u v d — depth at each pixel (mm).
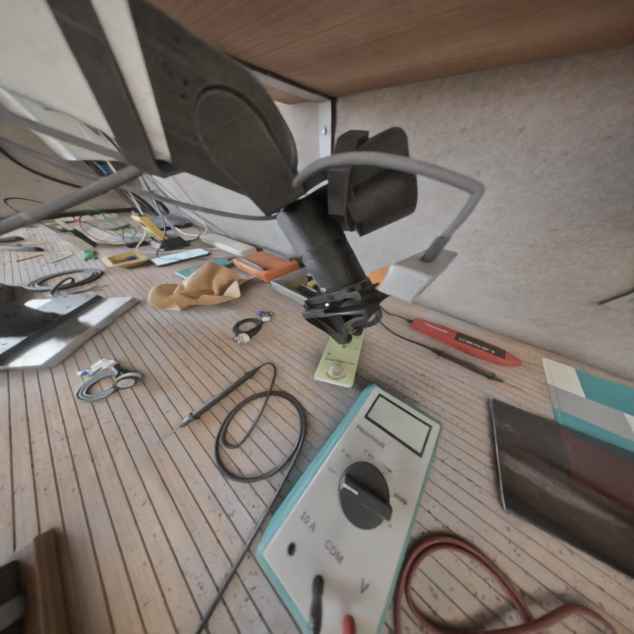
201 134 78
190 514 136
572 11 82
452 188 195
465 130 160
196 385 216
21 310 239
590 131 129
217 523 133
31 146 670
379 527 112
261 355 252
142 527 131
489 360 249
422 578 118
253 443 172
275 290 385
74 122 521
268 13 89
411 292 91
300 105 218
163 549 124
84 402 197
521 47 107
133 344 261
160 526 132
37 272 417
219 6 86
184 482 150
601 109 121
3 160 650
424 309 347
